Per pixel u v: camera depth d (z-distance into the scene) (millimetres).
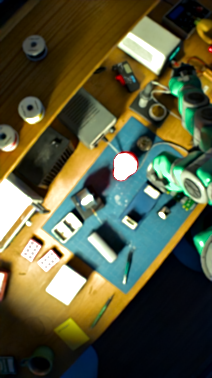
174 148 1103
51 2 642
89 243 1088
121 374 1797
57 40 637
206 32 1044
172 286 1823
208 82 1104
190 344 1800
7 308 1082
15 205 875
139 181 1096
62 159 1017
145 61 1080
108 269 1082
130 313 1819
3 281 1042
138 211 1082
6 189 878
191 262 1783
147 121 1109
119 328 1814
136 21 637
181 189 705
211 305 1812
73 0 642
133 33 968
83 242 1089
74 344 1071
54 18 640
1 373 1068
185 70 889
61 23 639
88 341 1071
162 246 1083
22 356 1071
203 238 984
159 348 1803
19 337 1075
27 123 628
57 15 640
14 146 623
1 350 1073
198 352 1796
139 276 1079
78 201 1018
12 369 1044
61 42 636
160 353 1801
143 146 1081
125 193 1095
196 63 1118
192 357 1795
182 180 601
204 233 1000
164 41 965
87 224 1092
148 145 1081
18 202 875
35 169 933
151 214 1090
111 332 1814
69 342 1071
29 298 1083
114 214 1092
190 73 941
